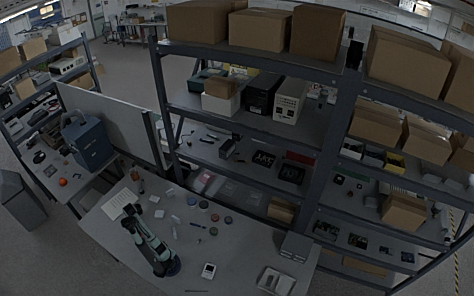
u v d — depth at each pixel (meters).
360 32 2.604
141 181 2.031
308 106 1.626
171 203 1.864
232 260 1.511
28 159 2.090
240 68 3.527
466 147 1.063
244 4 1.382
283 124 1.457
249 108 1.537
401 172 1.121
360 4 4.425
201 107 1.601
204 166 1.863
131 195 1.901
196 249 1.568
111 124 2.091
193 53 1.263
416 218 1.238
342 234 1.823
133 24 6.916
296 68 1.049
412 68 0.859
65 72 2.504
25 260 1.971
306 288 1.344
